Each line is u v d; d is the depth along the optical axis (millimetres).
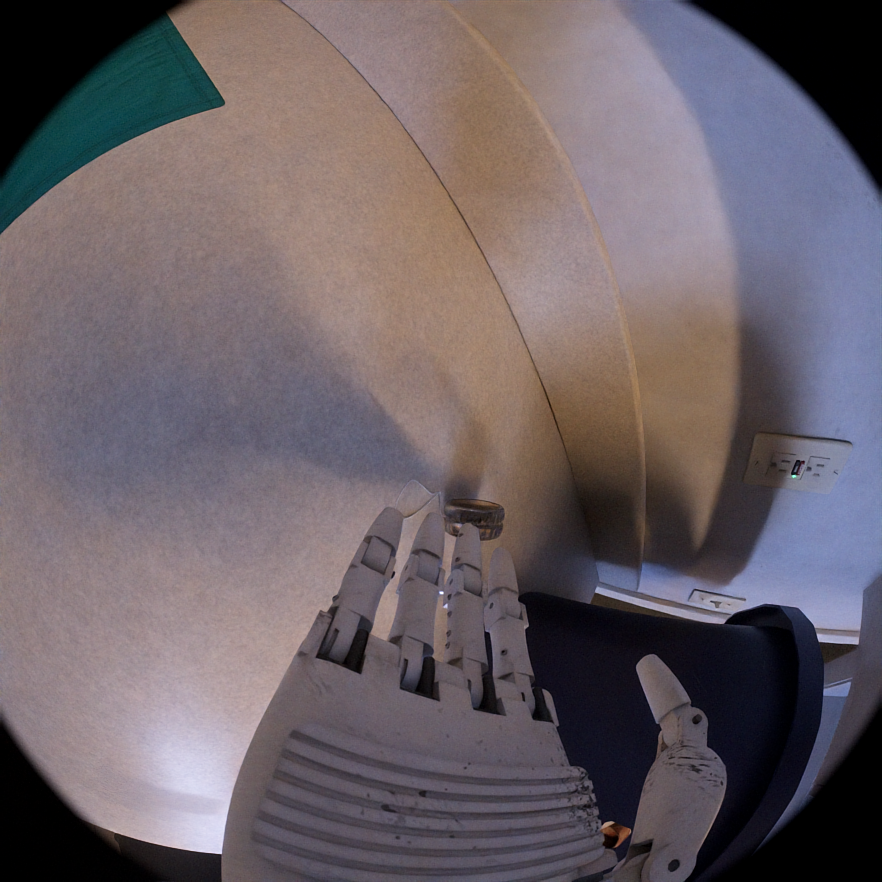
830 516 122
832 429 96
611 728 112
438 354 179
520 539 269
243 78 54
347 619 69
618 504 328
